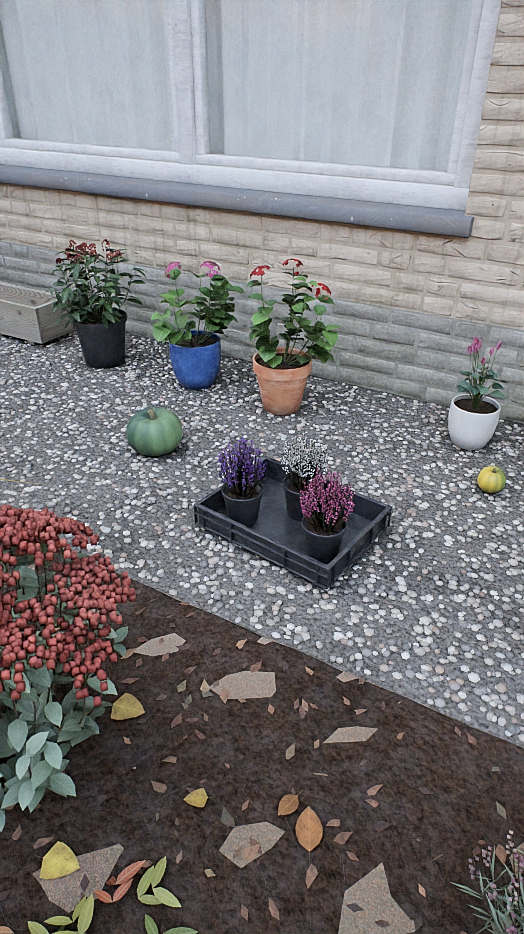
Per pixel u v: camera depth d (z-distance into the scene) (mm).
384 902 889
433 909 882
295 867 924
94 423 2076
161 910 876
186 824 975
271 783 1033
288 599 1394
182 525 1611
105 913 873
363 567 1482
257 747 1088
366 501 1596
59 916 852
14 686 792
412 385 2237
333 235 2122
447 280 2008
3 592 1403
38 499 1701
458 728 1126
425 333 2127
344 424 2093
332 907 883
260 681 1209
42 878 911
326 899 891
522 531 1611
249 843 955
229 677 1216
